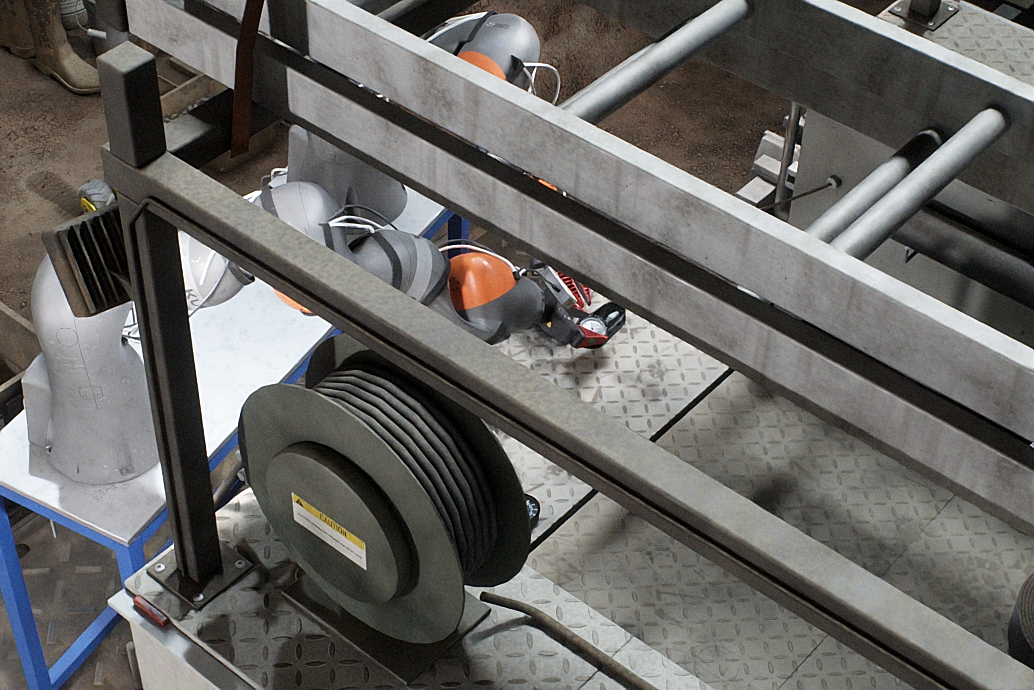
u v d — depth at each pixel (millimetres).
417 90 1743
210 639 2217
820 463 3296
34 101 5526
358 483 1985
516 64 3250
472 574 2193
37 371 3200
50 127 5427
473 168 1709
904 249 3302
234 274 2936
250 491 2402
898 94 1792
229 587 2279
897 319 1479
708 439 3334
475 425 2010
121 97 1755
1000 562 3130
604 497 3219
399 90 1762
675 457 1534
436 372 1633
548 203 1669
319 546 2104
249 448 2153
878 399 1507
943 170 1643
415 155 1759
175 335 1992
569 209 1663
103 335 2985
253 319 3542
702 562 3113
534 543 3146
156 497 3186
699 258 1601
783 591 1454
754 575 1470
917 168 1645
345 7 1774
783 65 1906
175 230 1905
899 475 3279
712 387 3458
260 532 2349
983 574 3109
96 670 3932
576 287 3477
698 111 5576
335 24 1774
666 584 3074
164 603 2257
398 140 1765
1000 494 1470
